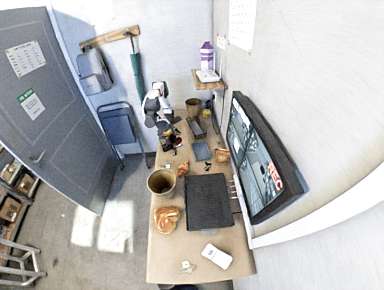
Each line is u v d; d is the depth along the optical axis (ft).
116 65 3.356
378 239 0.231
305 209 0.808
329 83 0.537
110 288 2.769
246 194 1.495
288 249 0.935
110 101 4.198
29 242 3.317
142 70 3.568
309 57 0.629
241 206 2.147
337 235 0.481
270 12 0.826
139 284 2.944
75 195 3.391
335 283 0.370
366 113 0.348
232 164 2.831
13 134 1.651
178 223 2.169
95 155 4.615
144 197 5.037
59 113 2.954
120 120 4.500
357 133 0.412
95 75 2.905
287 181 0.765
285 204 0.826
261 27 1.041
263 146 1.065
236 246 1.818
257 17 1.040
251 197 1.351
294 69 0.804
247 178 1.456
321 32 0.465
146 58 3.323
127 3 2.193
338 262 0.413
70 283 2.636
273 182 0.929
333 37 0.404
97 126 4.797
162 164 3.066
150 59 3.355
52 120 2.724
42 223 4.039
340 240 0.450
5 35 1.000
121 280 2.989
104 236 3.972
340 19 0.314
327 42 0.455
